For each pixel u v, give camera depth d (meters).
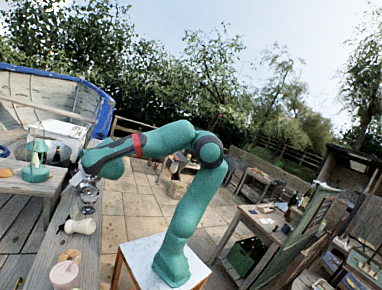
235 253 1.520
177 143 0.522
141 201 2.394
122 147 0.471
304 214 0.998
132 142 0.478
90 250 0.553
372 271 1.211
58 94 2.303
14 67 1.418
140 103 5.217
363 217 3.822
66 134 1.265
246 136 9.512
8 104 1.479
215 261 1.659
